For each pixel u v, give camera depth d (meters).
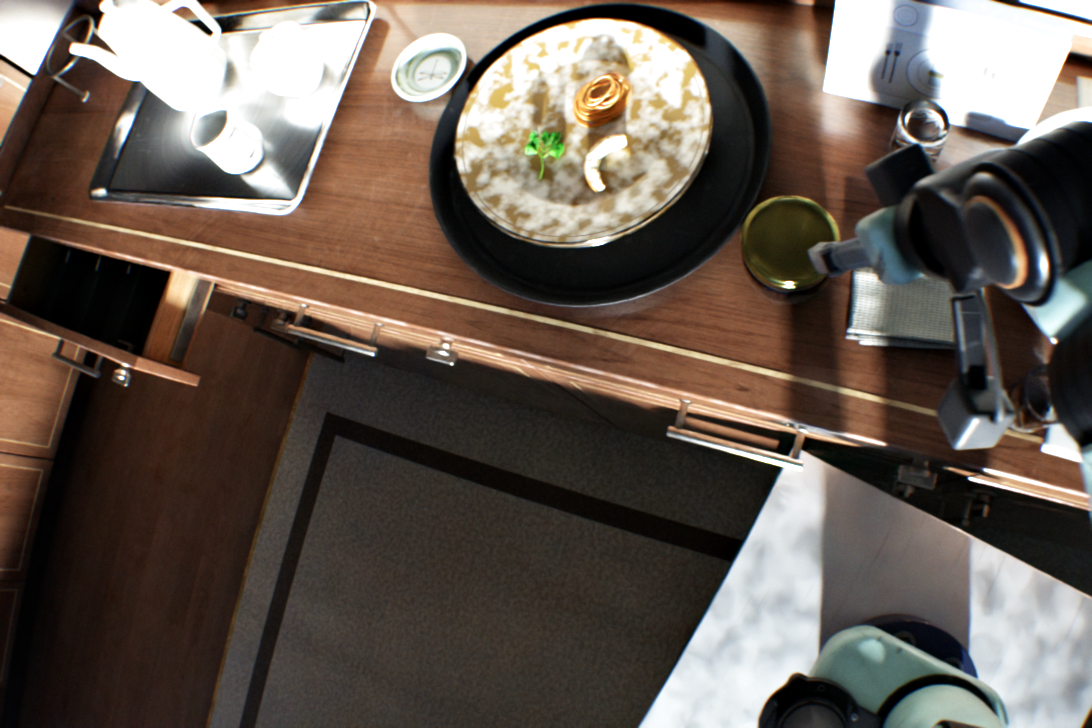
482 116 0.715
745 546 0.734
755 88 0.641
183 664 1.728
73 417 2.000
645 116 0.667
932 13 0.505
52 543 1.980
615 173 0.663
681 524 1.441
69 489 1.999
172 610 1.775
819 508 0.719
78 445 2.024
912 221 0.252
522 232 0.664
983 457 0.530
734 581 0.729
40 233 0.970
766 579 0.720
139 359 0.886
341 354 1.255
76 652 1.860
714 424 0.874
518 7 0.772
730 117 0.659
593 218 0.653
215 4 0.958
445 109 0.736
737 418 0.762
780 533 0.726
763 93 0.633
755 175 0.630
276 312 1.146
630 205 0.644
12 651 1.806
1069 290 0.160
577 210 0.664
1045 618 0.618
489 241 0.705
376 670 1.564
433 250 0.728
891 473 0.830
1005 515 0.912
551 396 1.143
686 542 1.430
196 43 0.822
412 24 0.814
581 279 0.667
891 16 0.529
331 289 0.756
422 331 0.722
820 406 0.582
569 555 1.495
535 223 0.667
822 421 0.579
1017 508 0.798
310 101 0.828
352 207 0.773
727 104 0.662
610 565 1.465
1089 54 0.550
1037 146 0.167
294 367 1.813
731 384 0.609
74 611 1.894
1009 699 0.611
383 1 0.840
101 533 1.916
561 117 0.695
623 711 1.386
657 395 0.770
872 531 0.697
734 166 0.646
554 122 0.696
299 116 0.828
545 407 1.404
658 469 1.481
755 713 0.690
